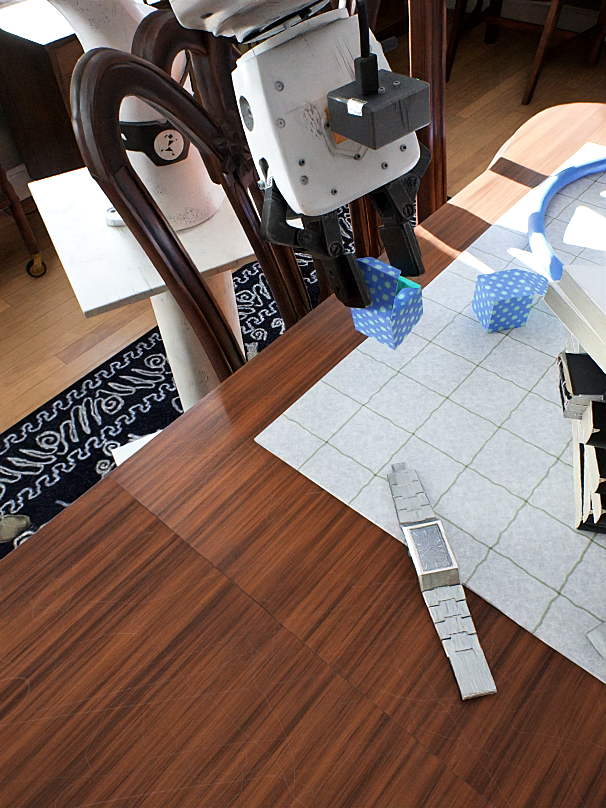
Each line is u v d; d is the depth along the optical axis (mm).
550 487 466
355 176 399
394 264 467
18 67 1790
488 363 553
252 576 436
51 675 398
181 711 380
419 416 518
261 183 414
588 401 405
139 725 376
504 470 478
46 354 1734
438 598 413
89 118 479
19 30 1691
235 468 497
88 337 1772
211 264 784
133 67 514
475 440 498
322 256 426
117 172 503
